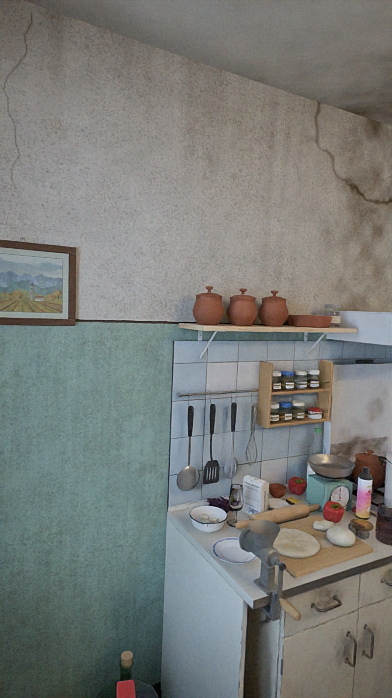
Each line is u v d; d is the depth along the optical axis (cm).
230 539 158.0
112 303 161.2
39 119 143.7
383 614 161.3
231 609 138.7
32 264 146.6
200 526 162.5
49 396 154.3
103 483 167.1
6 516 152.1
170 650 179.5
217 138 173.9
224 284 182.5
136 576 177.9
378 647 161.8
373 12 137.3
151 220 164.8
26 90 141.1
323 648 148.3
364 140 209.6
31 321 147.5
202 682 156.0
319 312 208.3
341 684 154.3
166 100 162.7
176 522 173.3
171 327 173.3
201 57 164.0
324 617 147.0
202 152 171.5
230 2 134.8
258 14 139.7
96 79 150.6
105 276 159.0
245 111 178.4
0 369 146.1
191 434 175.0
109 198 156.7
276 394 190.2
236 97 175.8
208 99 170.3
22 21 138.8
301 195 196.0
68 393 157.3
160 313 170.5
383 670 164.5
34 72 141.7
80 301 155.8
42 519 157.9
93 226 155.1
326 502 180.0
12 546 154.1
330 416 210.5
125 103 155.9
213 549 151.0
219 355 183.8
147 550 179.0
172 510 180.7
